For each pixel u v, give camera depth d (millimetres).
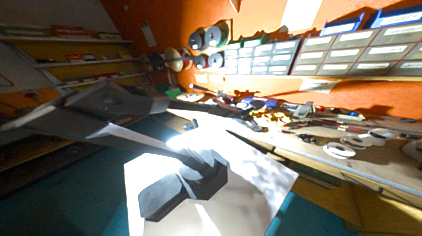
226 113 312
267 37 648
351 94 637
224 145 481
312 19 542
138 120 2050
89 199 989
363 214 615
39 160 1392
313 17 536
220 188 321
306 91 758
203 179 303
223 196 306
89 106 90
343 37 435
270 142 514
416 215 433
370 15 440
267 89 911
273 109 785
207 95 1438
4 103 1155
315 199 721
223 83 1145
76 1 1316
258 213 266
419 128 491
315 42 487
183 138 552
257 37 705
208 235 242
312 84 713
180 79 1558
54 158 1398
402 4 402
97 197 998
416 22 339
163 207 276
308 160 473
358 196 685
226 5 704
